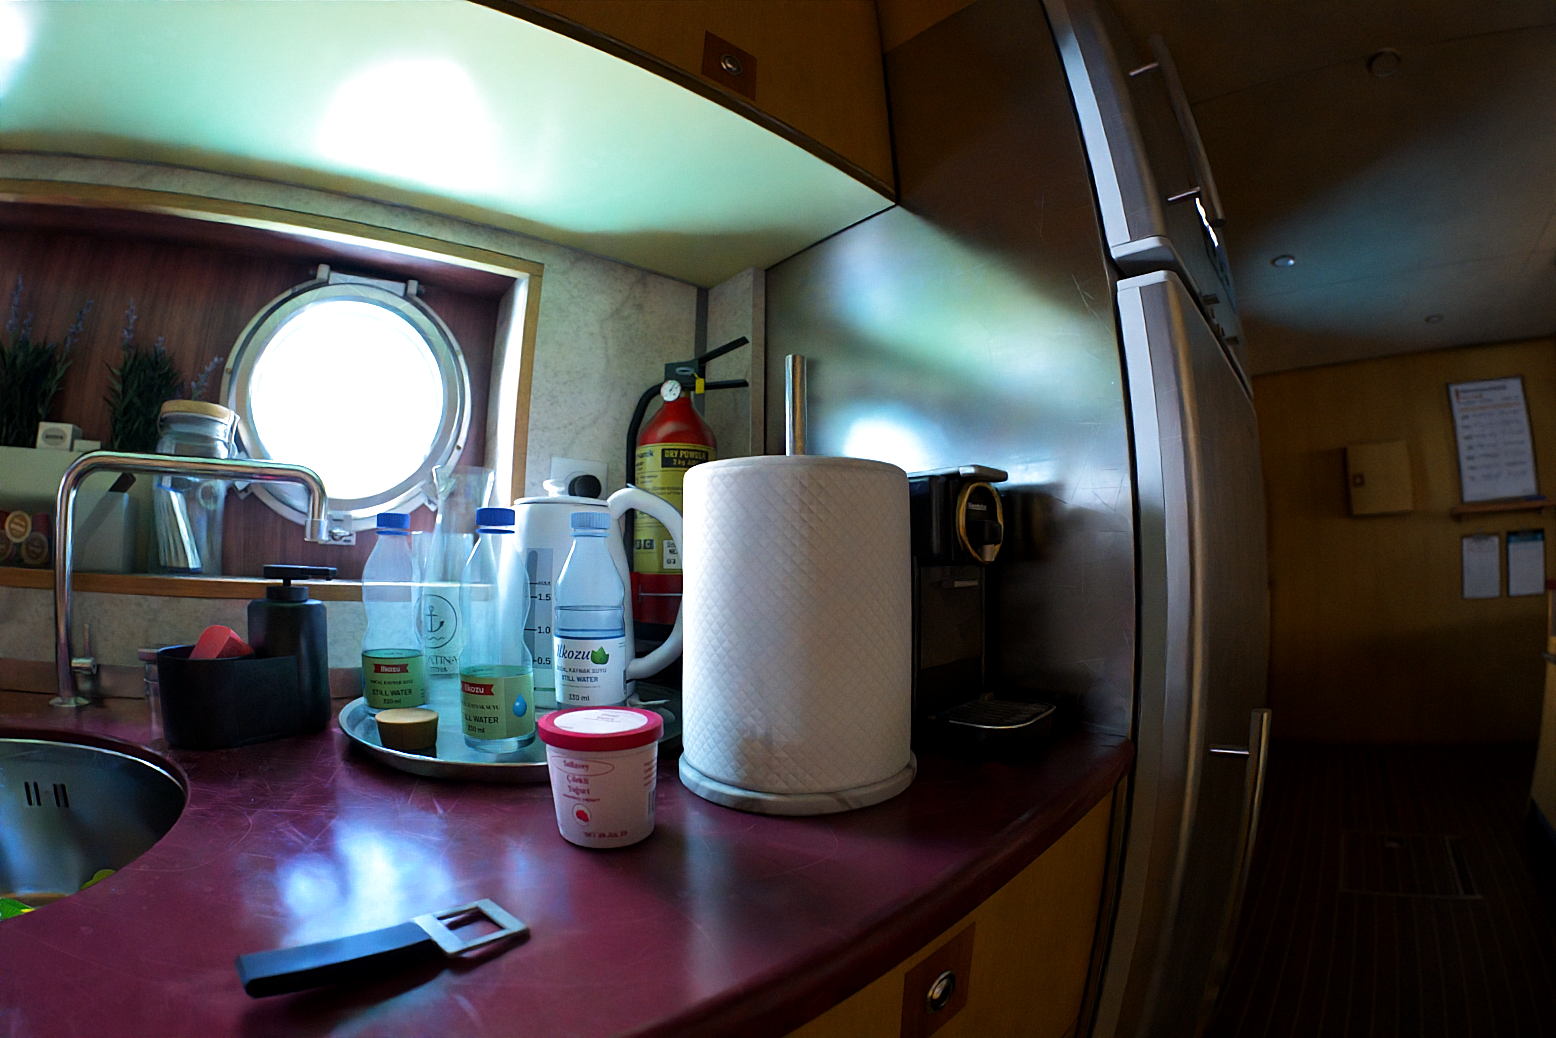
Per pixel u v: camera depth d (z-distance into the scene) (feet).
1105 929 1.478
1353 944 2.989
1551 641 3.430
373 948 0.520
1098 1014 1.425
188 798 0.799
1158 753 1.467
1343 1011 2.331
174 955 0.386
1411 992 2.140
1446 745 6.068
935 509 1.609
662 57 1.546
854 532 1.244
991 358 1.966
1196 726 1.408
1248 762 1.377
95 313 1.460
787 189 2.203
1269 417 9.021
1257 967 3.212
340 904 0.638
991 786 1.276
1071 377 1.749
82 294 1.403
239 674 1.185
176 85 1.019
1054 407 1.790
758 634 1.208
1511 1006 1.380
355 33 1.128
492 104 1.569
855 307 2.446
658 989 0.589
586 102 1.631
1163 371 1.537
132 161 1.230
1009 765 1.410
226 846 0.685
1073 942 1.364
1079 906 1.378
